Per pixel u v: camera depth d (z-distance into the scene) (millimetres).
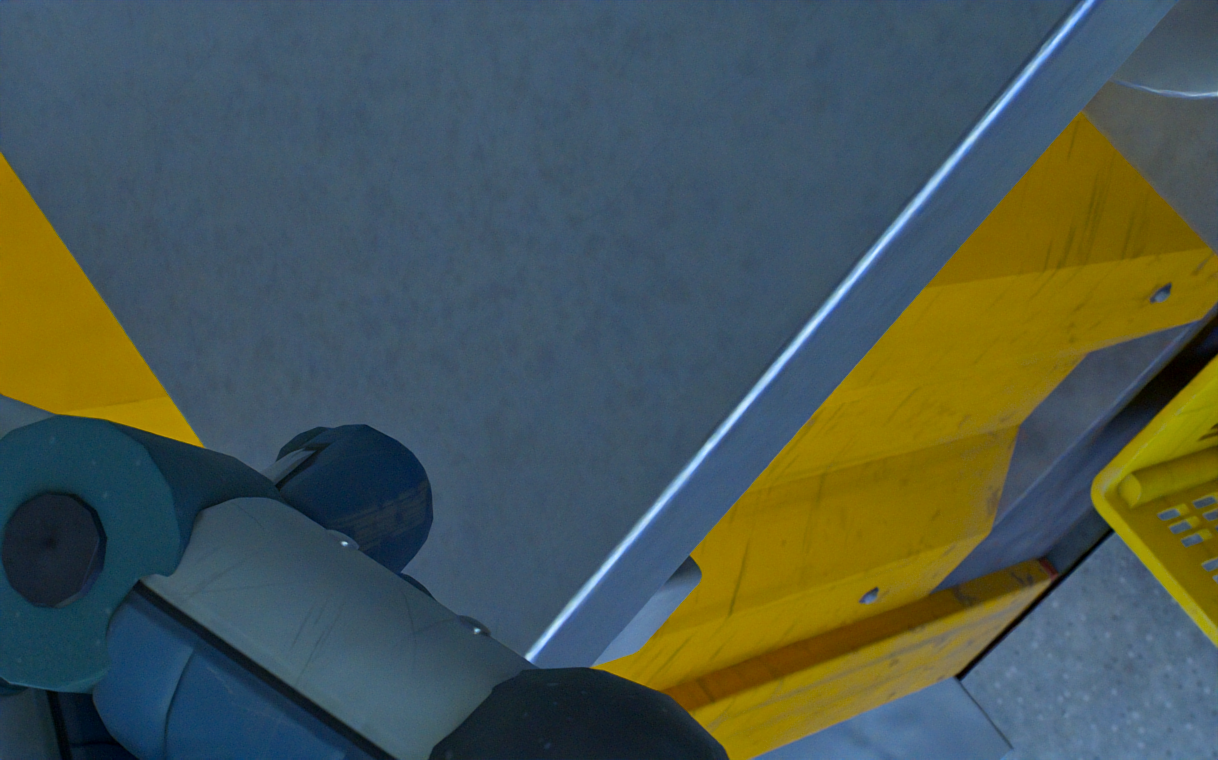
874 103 244
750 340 259
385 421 298
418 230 290
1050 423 1420
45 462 134
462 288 286
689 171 261
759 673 1334
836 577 1314
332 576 130
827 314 252
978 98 236
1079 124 1058
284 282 307
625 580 283
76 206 334
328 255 301
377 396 298
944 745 1684
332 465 183
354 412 302
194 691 127
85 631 131
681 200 263
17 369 615
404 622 128
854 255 248
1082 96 245
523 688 125
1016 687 1642
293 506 178
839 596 1350
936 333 1060
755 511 1214
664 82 262
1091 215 1103
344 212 298
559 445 279
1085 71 240
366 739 123
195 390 322
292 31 301
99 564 131
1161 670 1567
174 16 316
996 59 234
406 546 186
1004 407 1380
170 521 130
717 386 262
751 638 1302
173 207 320
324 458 184
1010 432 1427
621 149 267
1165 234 1180
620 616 294
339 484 181
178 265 321
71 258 616
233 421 318
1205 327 1372
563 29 271
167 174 320
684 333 265
